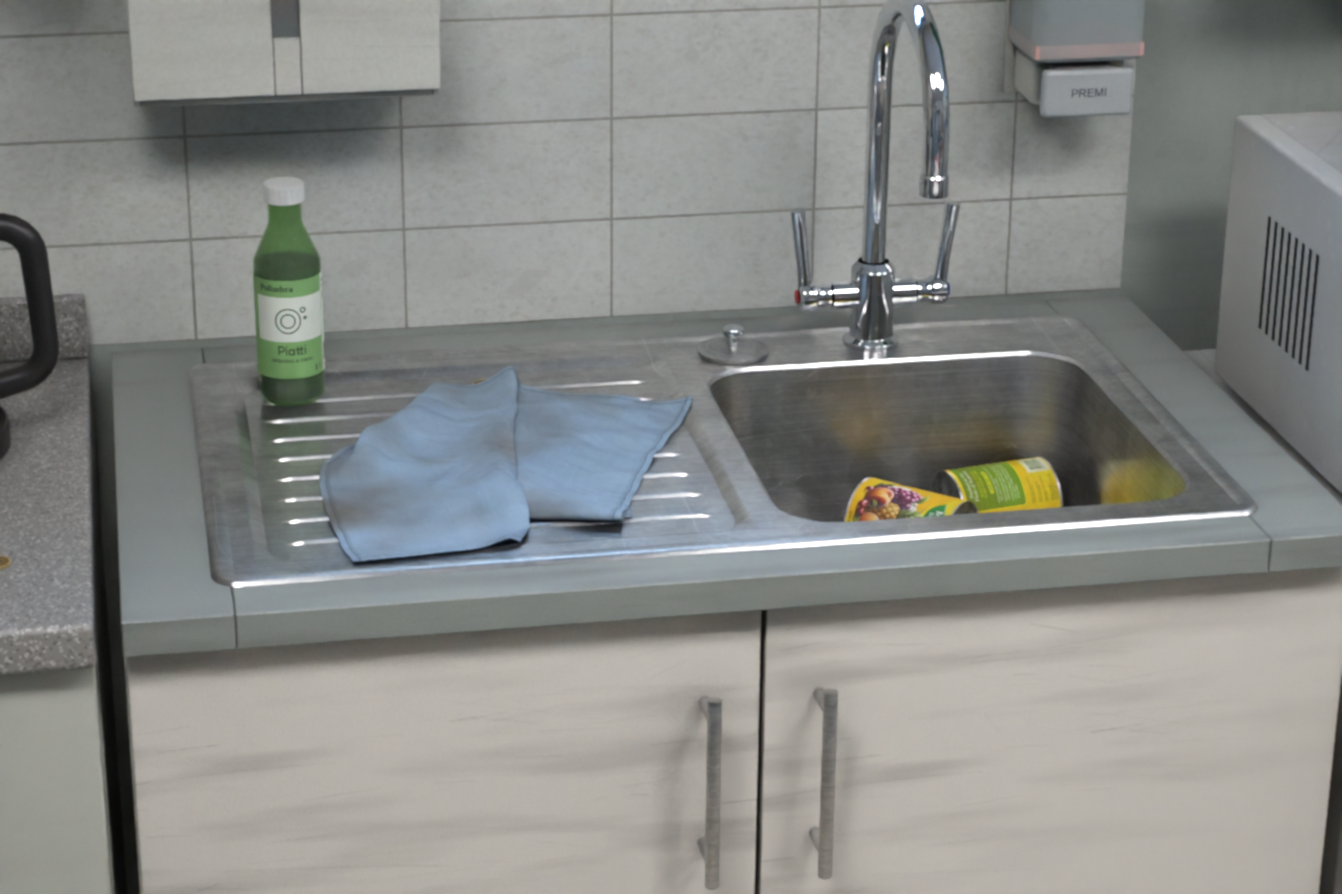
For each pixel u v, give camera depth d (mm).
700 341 2760
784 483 2734
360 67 2563
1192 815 2453
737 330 2715
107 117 2661
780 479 2732
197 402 2594
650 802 2347
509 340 2764
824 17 2758
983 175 2849
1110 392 2645
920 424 2743
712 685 2318
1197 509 2390
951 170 2840
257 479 2450
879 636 2331
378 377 2674
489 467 2420
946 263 2740
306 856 2305
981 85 2814
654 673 2304
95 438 2774
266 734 2259
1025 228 2878
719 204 2807
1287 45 2861
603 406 2598
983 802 2408
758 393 2702
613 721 2313
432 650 2259
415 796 2304
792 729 2348
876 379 2721
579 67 2729
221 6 2519
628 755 2327
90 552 2302
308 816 2292
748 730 2340
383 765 2288
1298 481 2459
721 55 2752
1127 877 2464
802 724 2348
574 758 2319
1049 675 2375
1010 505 2683
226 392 2622
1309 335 2570
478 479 2408
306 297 2567
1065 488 2751
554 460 2486
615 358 2718
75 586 2238
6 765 2226
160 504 2389
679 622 2292
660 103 2758
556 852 2348
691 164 2786
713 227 2814
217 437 2521
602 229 2793
